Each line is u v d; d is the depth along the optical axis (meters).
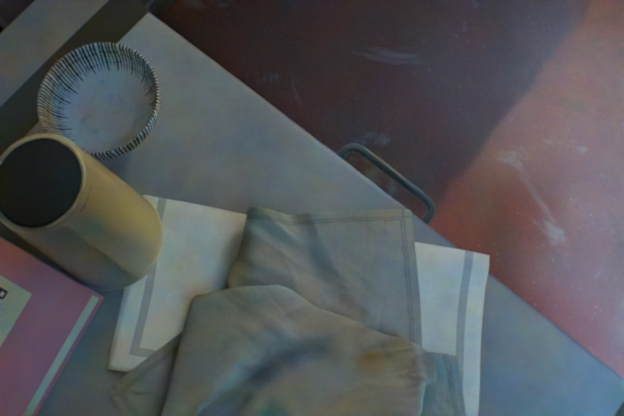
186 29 1.213
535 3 1.235
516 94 1.181
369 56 1.199
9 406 0.494
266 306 0.520
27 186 0.412
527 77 1.191
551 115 1.170
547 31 1.219
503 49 1.206
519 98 1.179
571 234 1.109
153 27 0.620
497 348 0.539
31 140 0.422
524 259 1.097
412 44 1.207
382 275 0.553
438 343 0.538
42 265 0.525
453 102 1.175
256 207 0.548
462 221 1.115
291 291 0.530
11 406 0.494
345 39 1.209
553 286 1.085
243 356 0.504
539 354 0.538
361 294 0.547
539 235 1.109
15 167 0.416
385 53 1.201
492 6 1.232
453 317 0.544
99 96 0.594
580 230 1.112
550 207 1.123
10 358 0.505
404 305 0.546
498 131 1.161
